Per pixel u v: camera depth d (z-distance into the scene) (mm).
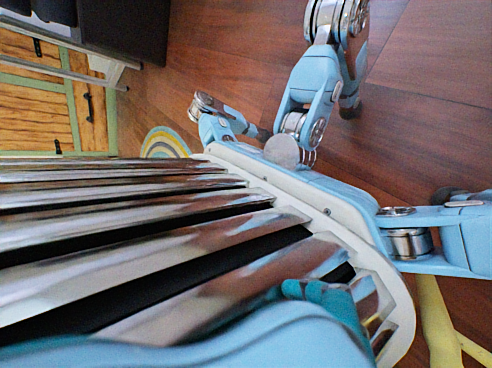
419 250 179
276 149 265
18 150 1576
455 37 295
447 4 296
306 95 233
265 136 544
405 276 386
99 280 86
